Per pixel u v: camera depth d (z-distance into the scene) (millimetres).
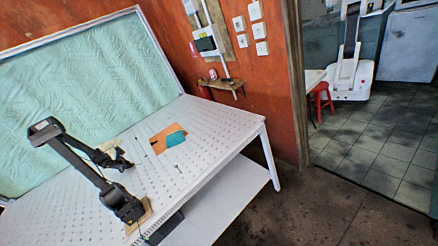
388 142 1550
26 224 1072
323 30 2364
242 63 1357
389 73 2094
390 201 1203
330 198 1356
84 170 661
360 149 1594
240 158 1749
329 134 1863
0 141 1262
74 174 1385
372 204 1226
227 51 1386
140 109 1808
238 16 1107
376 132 1675
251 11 975
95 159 961
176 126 1402
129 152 1343
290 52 966
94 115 1569
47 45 1266
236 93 1702
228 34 1265
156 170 1029
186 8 1351
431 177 1227
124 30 1524
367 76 1836
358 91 1909
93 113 1559
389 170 1363
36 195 1334
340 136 1790
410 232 1046
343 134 1797
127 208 728
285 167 1733
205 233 1269
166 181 919
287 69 1065
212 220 1330
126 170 1150
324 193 1402
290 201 1449
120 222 811
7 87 1210
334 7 2546
